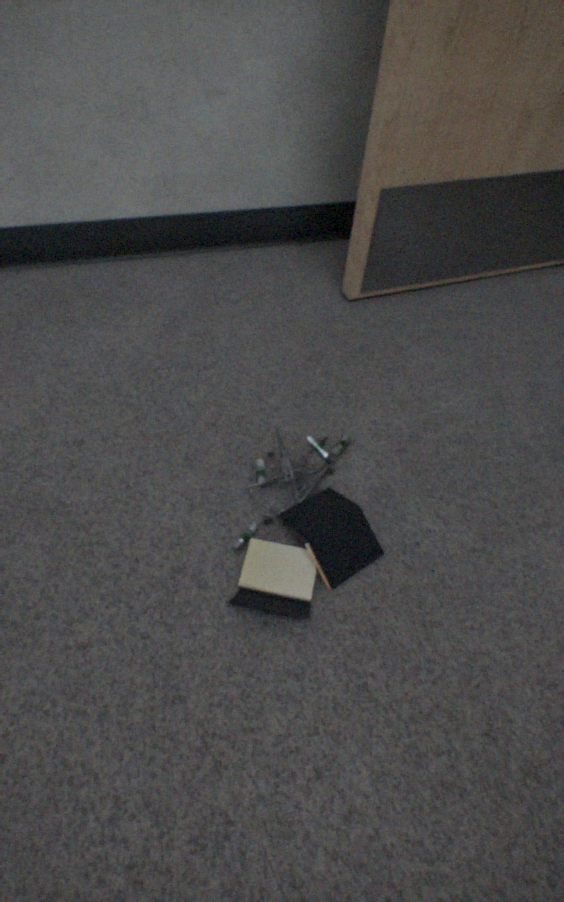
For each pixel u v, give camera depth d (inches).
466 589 27.52
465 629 26.03
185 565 27.48
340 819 20.50
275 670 24.16
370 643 25.27
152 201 44.74
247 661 24.35
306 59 39.68
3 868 18.92
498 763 22.14
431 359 40.58
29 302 42.47
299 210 49.28
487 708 23.59
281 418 35.25
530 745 22.68
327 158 46.25
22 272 45.39
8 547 27.56
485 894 19.24
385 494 31.43
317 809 20.67
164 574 27.06
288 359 39.53
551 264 51.13
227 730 22.37
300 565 27.47
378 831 20.31
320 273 48.27
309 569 27.34
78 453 32.15
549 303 47.14
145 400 35.63
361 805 20.85
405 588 27.34
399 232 41.14
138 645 24.55
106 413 34.58
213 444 33.30
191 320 42.14
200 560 27.73
